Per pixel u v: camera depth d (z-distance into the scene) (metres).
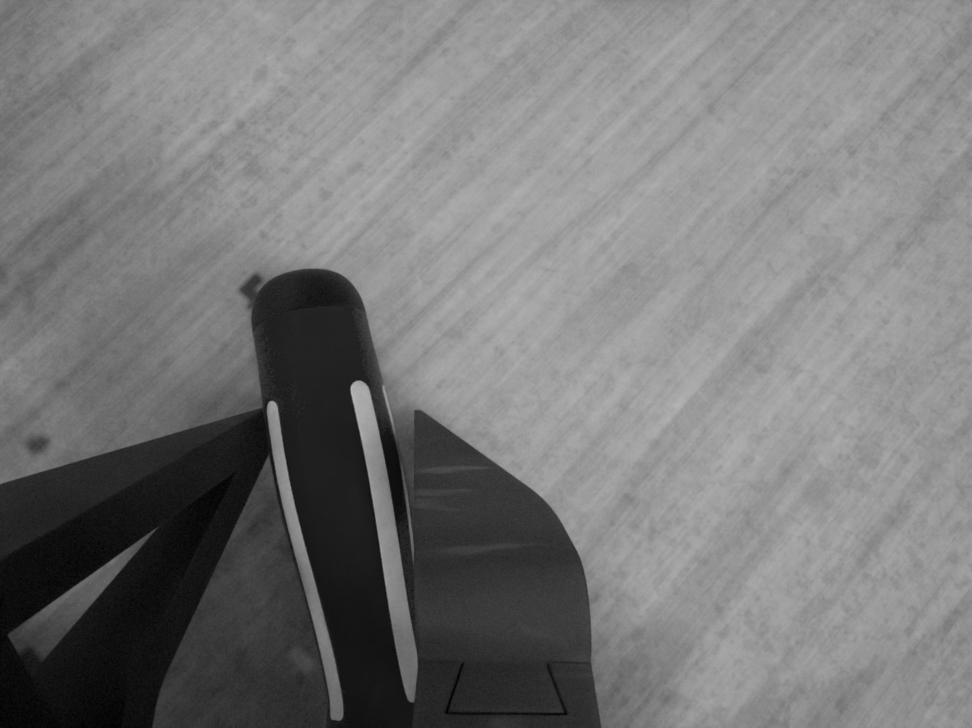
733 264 0.163
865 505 0.150
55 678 0.099
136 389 0.157
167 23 0.179
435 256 0.164
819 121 0.171
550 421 0.155
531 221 0.166
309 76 0.175
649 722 0.141
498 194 0.167
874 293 0.161
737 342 0.158
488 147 0.170
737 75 0.174
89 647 0.102
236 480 0.130
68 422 0.156
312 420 0.127
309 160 0.170
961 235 0.164
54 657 0.101
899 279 0.161
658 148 0.170
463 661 0.070
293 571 0.148
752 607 0.145
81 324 0.161
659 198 0.167
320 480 0.125
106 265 0.164
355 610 0.122
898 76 0.174
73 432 0.155
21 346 0.160
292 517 0.127
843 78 0.174
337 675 0.122
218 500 0.124
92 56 0.177
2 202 0.168
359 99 0.174
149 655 0.103
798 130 0.171
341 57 0.176
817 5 0.179
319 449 0.126
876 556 0.147
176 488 0.108
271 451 0.132
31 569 0.076
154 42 0.178
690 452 0.153
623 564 0.148
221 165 0.170
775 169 0.168
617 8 0.179
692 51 0.176
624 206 0.166
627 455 0.153
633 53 0.176
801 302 0.160
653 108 0.172
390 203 0.167
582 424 0.155
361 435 0.129
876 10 0.178
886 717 0.140
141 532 0.099
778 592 0.146
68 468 0.100
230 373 0.158
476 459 0.108
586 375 0.157
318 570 0.124
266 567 0.148
